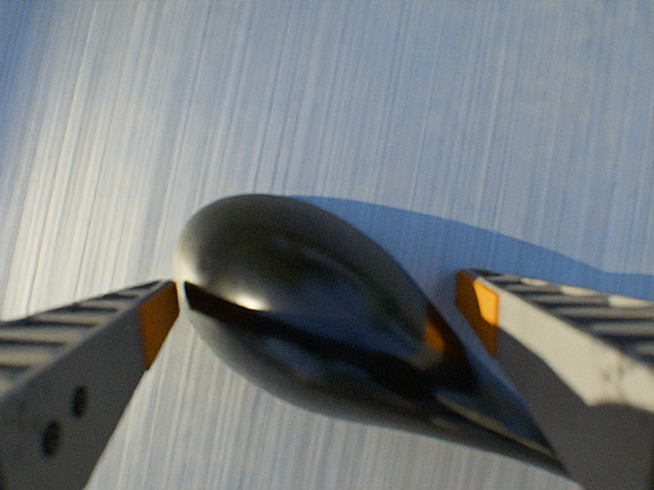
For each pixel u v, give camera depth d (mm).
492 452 95
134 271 123
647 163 117
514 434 91
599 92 119
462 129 120
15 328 74
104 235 124
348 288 90
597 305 83
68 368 62
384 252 104
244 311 93
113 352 76
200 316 105
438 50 122
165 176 124
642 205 117
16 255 125
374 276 94
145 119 125
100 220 124
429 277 119
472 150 120
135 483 120
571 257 117
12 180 126
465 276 107
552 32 120
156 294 98
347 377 86
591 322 74
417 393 86
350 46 123
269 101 123
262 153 123
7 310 124
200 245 108
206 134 124
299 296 89
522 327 80
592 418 60
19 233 125
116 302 90
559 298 83
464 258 119
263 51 124
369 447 117
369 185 121
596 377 59
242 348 95
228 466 119
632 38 119
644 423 50
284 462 118
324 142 122
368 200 121
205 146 123
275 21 124
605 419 57
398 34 122
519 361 81
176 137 124
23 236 125
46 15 128
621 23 119
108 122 125
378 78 122
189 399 120
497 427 90
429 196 120
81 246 124
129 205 124
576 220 118
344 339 86
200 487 119
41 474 54
